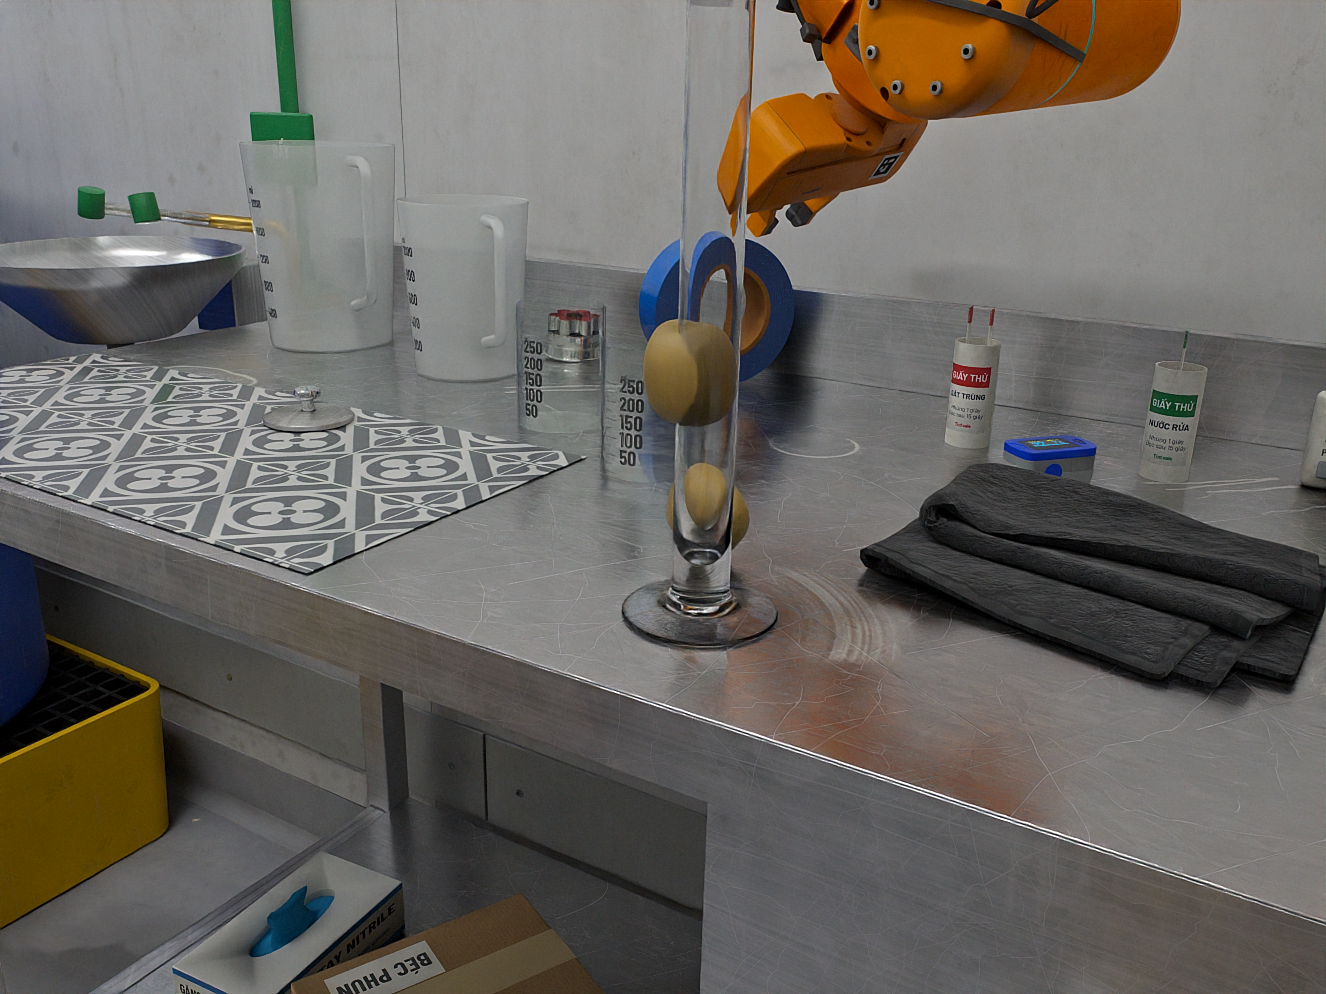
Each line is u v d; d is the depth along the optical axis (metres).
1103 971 0.419
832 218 1.088
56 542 0.704
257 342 1.160
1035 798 0.421
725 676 0.506
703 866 1.389
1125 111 0.931
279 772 1.819
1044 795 0.423
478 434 0.856
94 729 1.686
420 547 0.642
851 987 0.484
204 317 1.508
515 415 0.914
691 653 0.526
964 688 0.500
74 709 1.717
